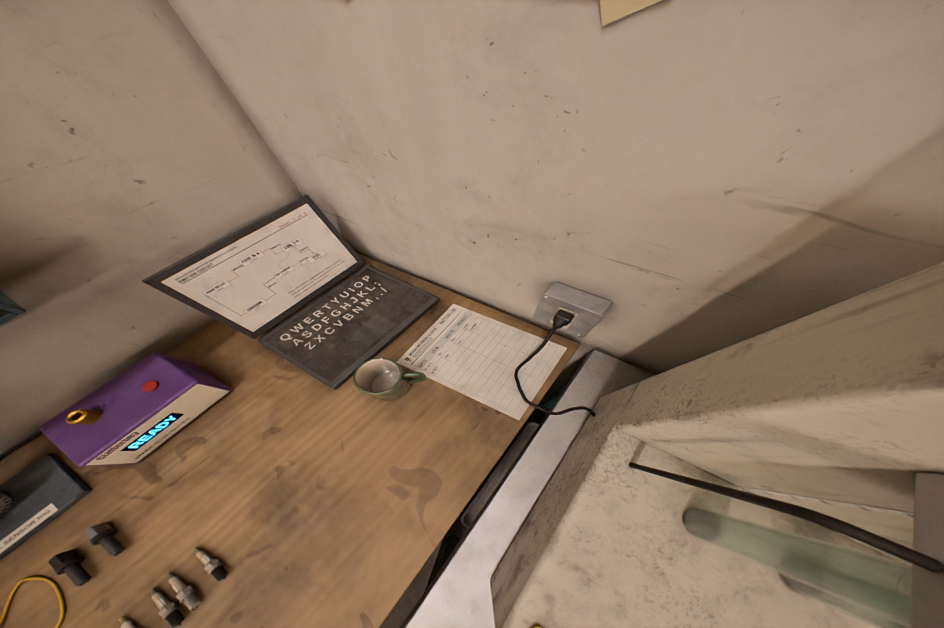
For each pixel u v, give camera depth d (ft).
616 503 1.201
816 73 0.642
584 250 1.408
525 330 2.231
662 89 0.783
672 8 0.660
